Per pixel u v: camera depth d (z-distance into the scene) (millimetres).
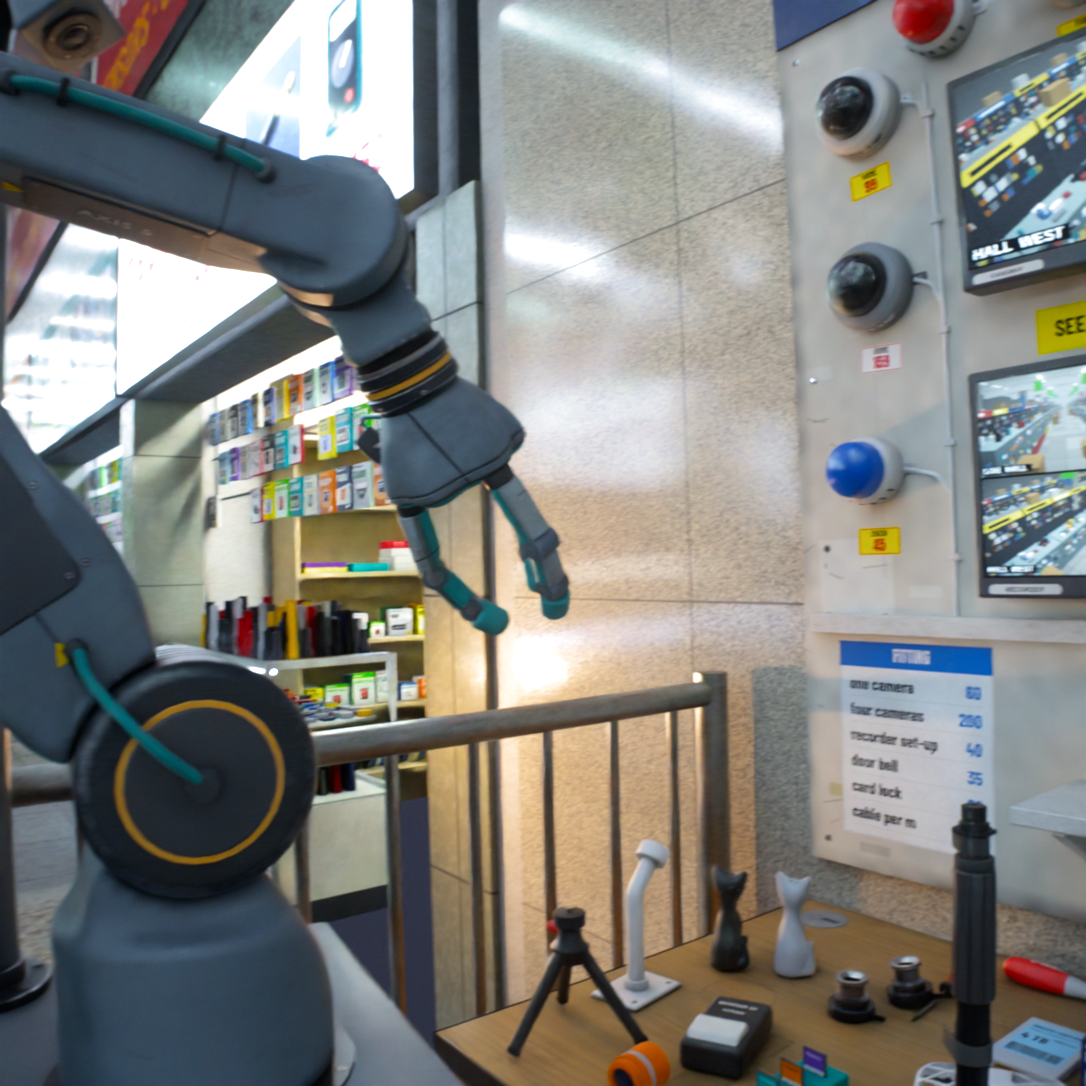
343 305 538
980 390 995
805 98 1262
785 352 1318
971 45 1064
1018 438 961
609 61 1619
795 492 1305
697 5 1448
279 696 465
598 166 1644
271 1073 440
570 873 1704
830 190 1232
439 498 562
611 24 1614
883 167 1166
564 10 1721
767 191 1341
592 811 1655
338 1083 473
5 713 422
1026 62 943
